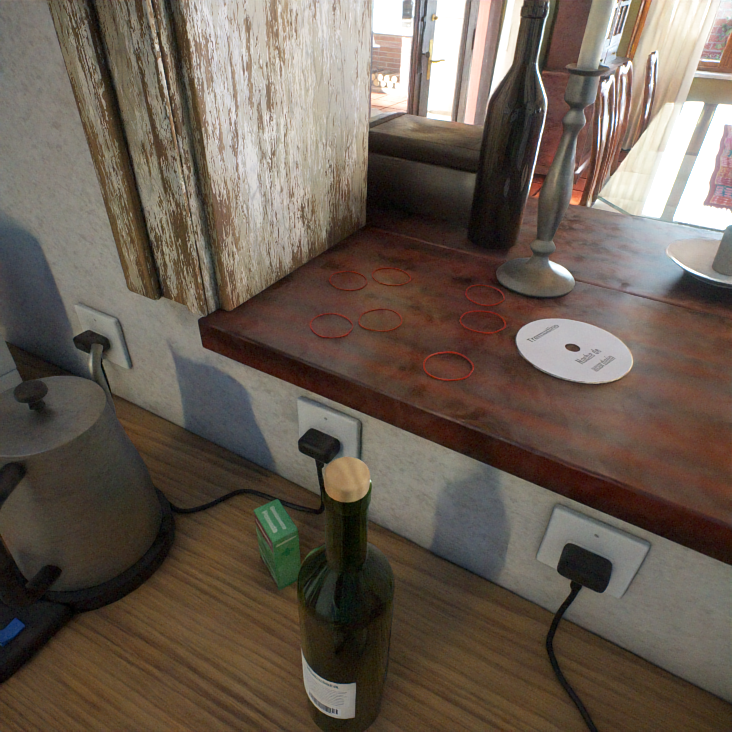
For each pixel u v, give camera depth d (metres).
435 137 0.808
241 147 0.546
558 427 0.475
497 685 0.536
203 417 0.771
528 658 0.557
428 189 0.828
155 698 0.518
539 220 0.646
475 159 0.768
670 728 0.513
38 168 0.661
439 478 0.583
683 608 0.504
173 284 0.608
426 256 0.746
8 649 0.529
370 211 0.874
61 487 0.507
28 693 0.519
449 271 0.712
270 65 0.545
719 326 0.620
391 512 0.659
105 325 0.758
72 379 0.558
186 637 0.563
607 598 0.547
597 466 0.440
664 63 4.927
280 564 0.580
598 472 0.435
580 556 0.504
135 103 0.496
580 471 0.439
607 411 0.495
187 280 0.580
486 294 0.665
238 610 0.588
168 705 0.513
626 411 0.496
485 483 0.551
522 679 0.541
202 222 0.550
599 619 0.569
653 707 0.526
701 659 0.526
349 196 0.758
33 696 0.517
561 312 0.635
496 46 4.234
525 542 0.566
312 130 0.637
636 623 0.545
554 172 0.608
